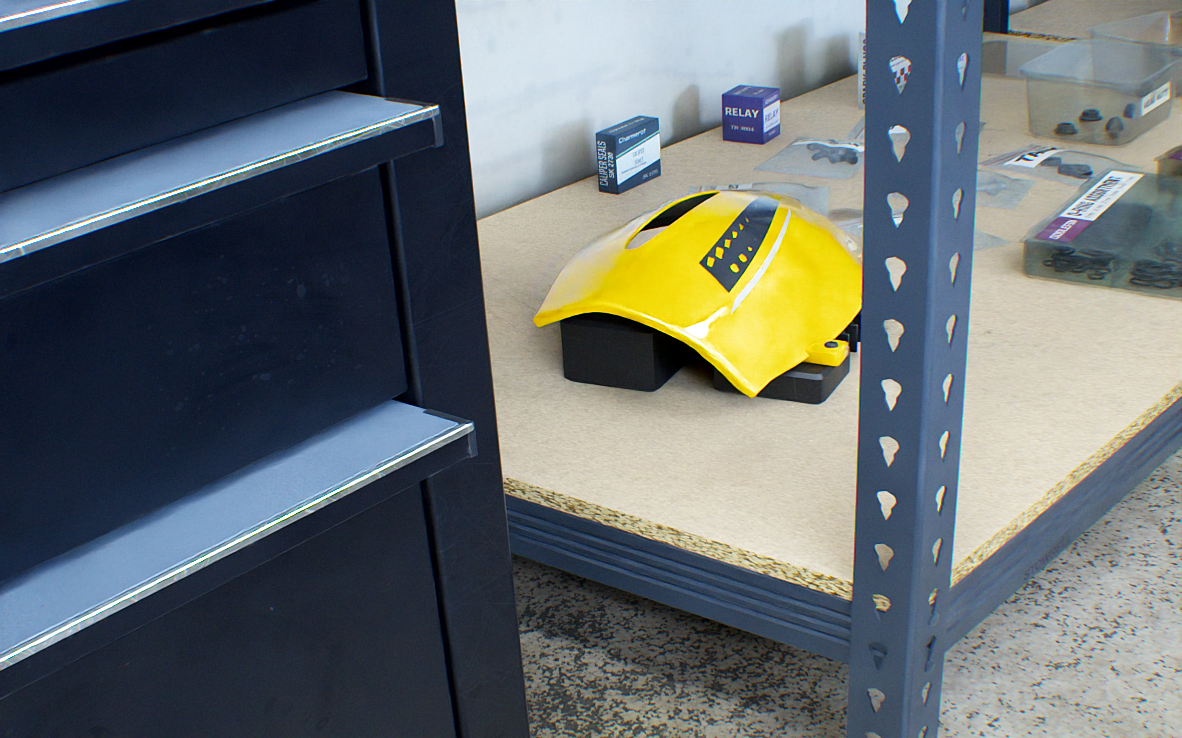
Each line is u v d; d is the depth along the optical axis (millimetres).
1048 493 1019
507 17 1476
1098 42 2002
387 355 714
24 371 578
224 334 642
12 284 525
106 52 568
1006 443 1076
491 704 845
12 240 527
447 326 734
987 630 1186
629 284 1123
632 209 1506
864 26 1920
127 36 529
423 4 664
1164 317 1246
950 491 901
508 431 1121
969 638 1178
